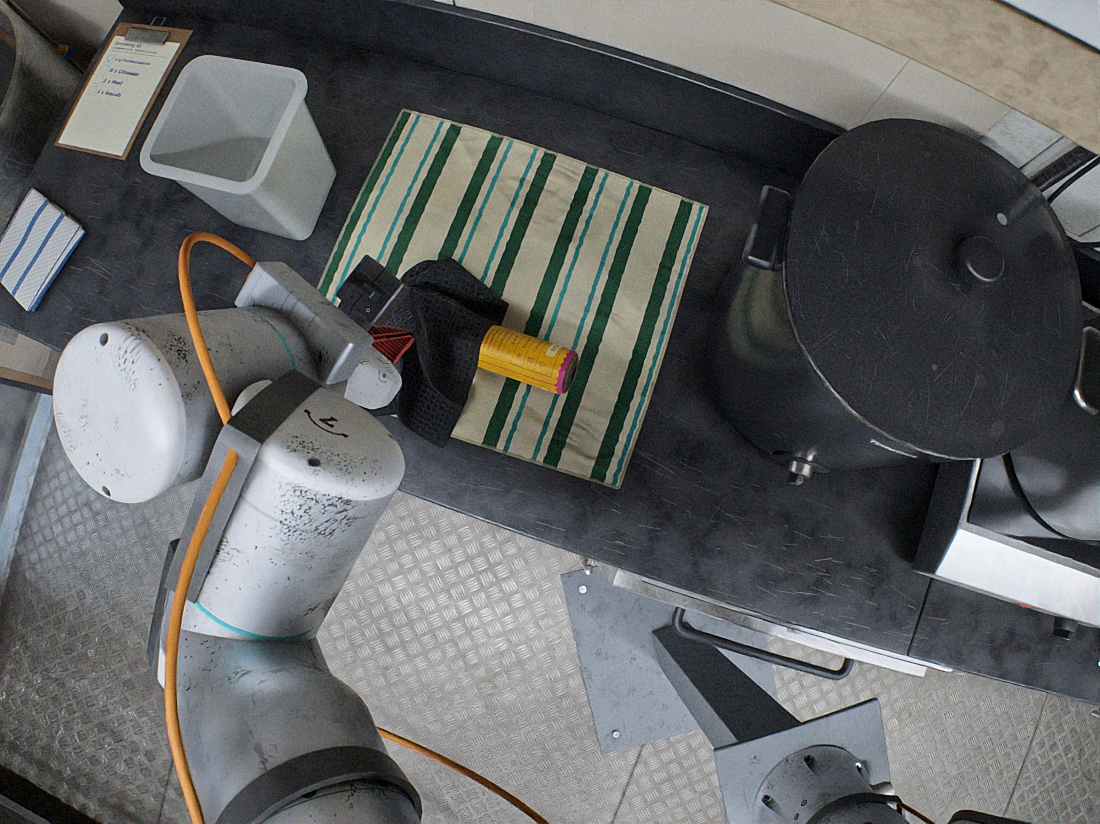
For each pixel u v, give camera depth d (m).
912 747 1.634
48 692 1.623
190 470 0.320
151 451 0.295
